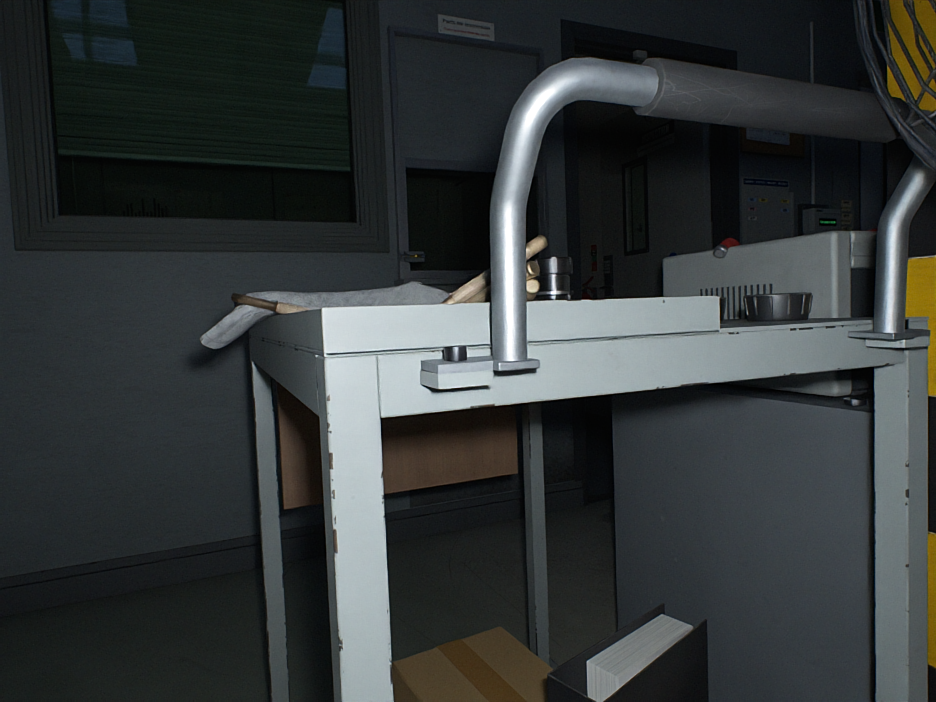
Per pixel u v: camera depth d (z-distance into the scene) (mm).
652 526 1197
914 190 440
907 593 534
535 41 2489
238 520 2095
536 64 2488
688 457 1094
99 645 1637
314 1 2281
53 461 1875
